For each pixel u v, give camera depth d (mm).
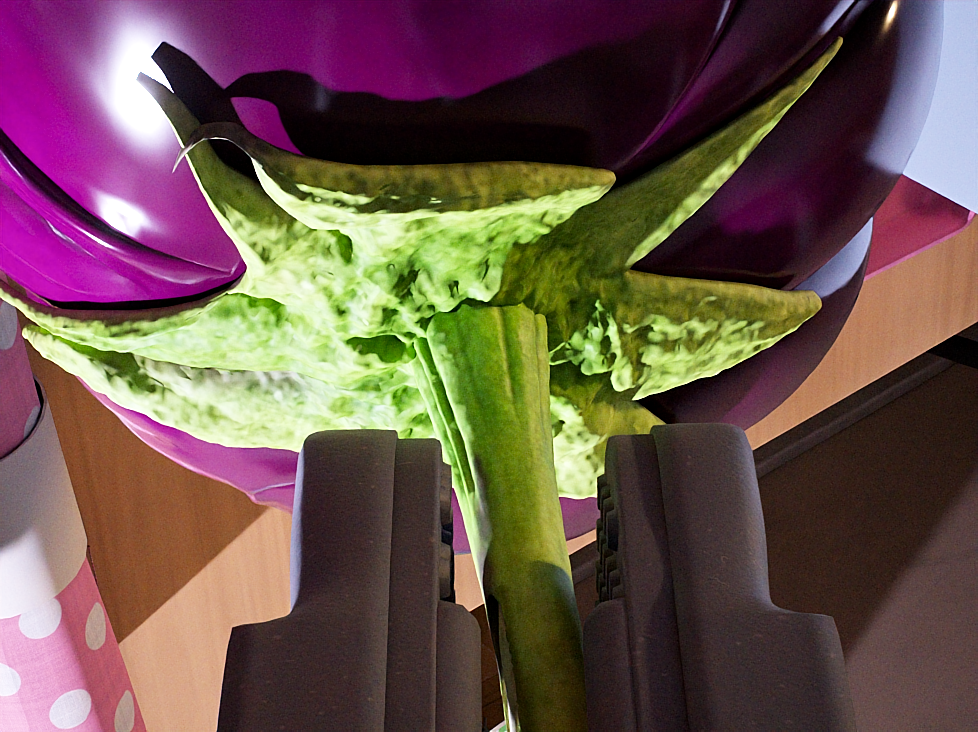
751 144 207
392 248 194
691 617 155
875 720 1692
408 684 151
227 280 204
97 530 617
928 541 1847
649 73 192
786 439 1938
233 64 183
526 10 183
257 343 206
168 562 639
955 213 772
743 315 219
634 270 213
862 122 216
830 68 214
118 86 188
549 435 200
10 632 558
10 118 199
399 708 150
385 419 213
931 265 805
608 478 178
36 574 550
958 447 1941
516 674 183
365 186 186
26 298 221
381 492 167
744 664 151
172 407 216
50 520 548
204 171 187
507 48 184
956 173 357
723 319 218
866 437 1959
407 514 166
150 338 208
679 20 190
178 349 208
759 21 197
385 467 170
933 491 1897
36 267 215
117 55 186
